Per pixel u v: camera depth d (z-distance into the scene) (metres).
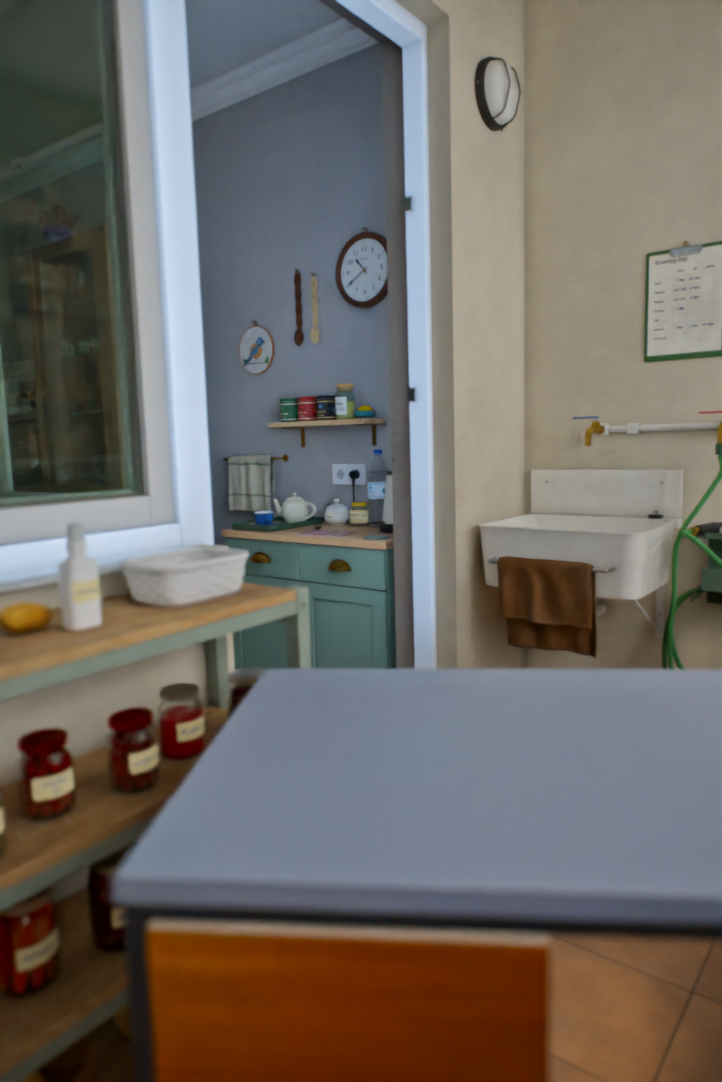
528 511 2.627
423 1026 0.635
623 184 2.306
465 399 2.264
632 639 2.457
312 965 0.638
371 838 0.693
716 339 2.194
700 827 0.696
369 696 1.078
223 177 3.322
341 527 2.935
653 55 2.212
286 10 2.690
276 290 3.212
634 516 2.392
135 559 1.266
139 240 1.426
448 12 2.072
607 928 0.607
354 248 2.918
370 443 3.007
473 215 2.242
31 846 0.982
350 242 2.911
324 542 2.649
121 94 1.387
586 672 1.158
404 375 2.305
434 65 2.121
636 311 2.327
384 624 2.544
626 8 2.241
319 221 3.029
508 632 2.231
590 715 0.981
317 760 0.866
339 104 2.904
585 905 0.601
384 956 0.631
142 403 1.457
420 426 2.266
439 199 2.161
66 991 1.044
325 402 2.984
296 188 3.081
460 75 2.140
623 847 0.666
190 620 1.127
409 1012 0.635
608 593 2.070
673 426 2.275
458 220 2.175
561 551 2.131
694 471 2.280
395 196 2.249
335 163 2.948
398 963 0.630
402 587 2.405
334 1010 0.642
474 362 2.295
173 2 1.438
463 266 2.212
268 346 3.265
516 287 2.493
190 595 1.200
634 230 2.302
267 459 3.260
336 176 2.952
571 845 0.672
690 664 2.355
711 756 0.847
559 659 2.622
